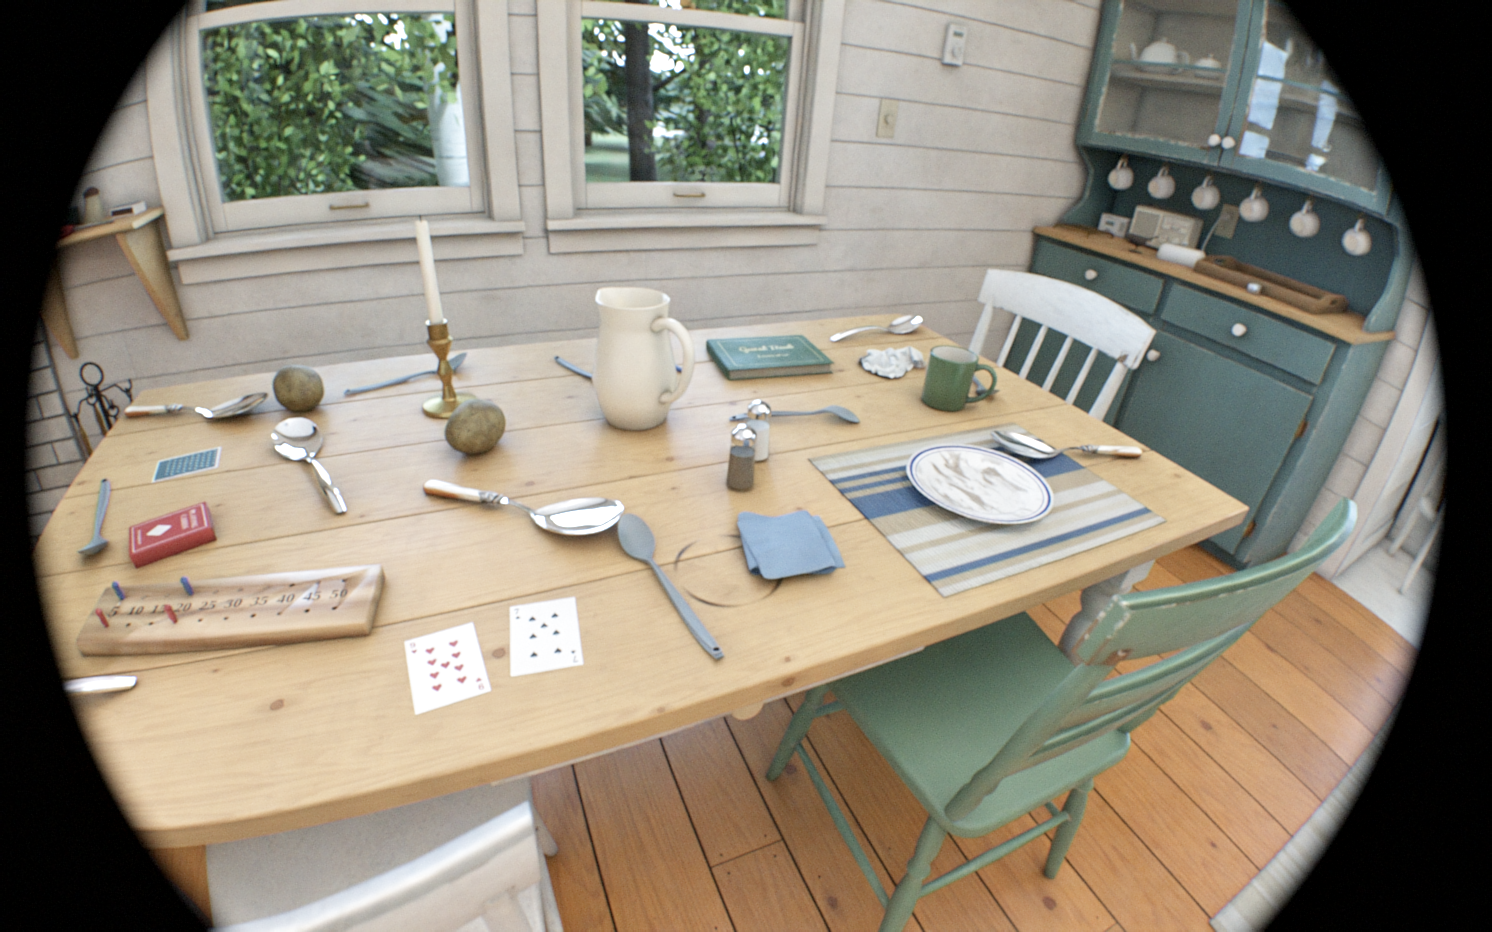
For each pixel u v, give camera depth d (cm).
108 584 56.3
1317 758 126.8
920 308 237.3
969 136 208.2
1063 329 126.6
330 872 62.3
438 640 55.5
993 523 76.9
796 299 213.4
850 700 89.9
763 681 54.3
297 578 58.0
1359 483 176.1
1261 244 194.1
